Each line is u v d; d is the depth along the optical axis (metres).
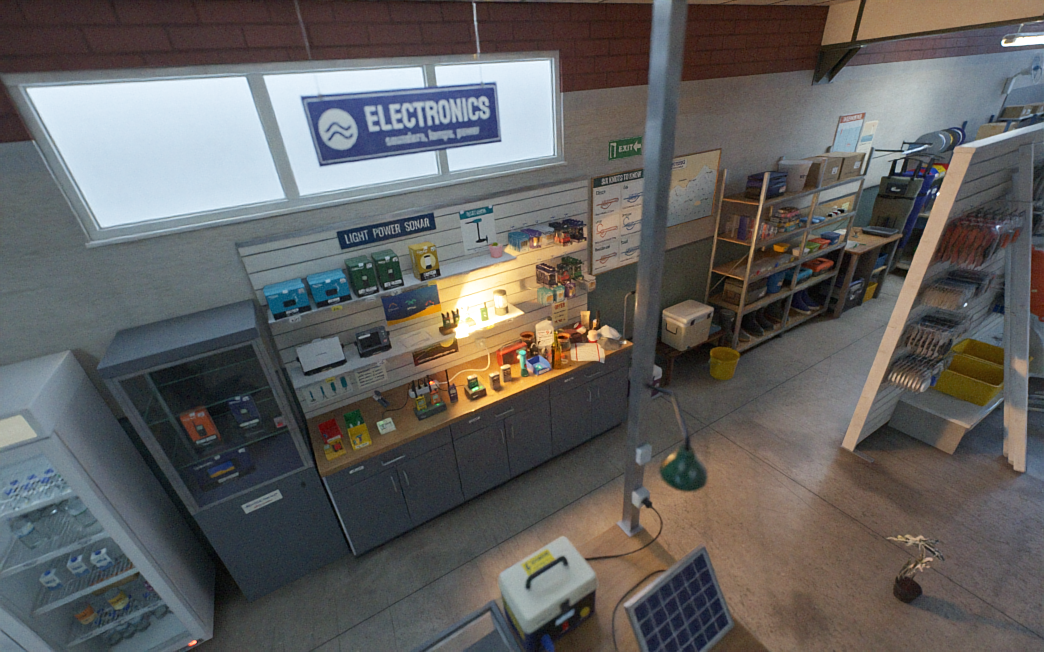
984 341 4.137
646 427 1.816
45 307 2.087
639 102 3.341
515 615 1.619
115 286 2.188
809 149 4.670
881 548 2.756
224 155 2.259
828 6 3.970
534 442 3.359
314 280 2.492
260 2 2.051
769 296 4.681
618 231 3.735
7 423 1.696
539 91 2.979
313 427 2.864
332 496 2.641
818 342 4.906
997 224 2.475
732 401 4.131
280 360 2.737
